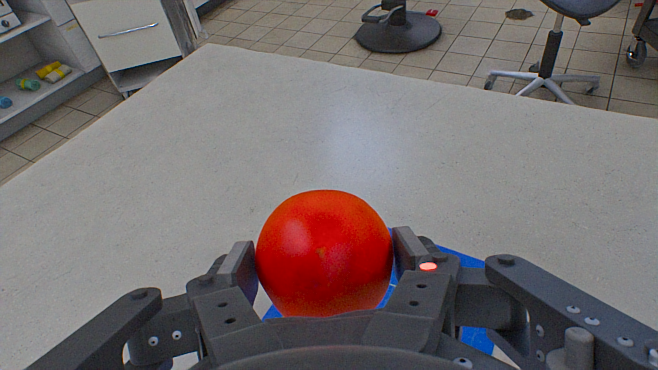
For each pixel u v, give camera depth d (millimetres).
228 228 538
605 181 509
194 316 109
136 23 2096
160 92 817
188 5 2226
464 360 79
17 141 2267
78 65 2513
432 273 107
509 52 2237
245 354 74
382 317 82
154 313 118
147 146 692
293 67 815
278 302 152
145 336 117
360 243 148
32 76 2560
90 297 489
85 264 526
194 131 705
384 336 76
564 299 98
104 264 522
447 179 547
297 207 155
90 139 731
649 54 2049
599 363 83
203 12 3204
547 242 459
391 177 564
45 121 2382
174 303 125
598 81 1825
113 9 2029
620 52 2096
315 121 678
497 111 634
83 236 562
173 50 2231
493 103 649
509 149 572
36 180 667
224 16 3141
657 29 1844
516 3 2639
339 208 153
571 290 102
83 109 2422
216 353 75
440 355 82
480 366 78
